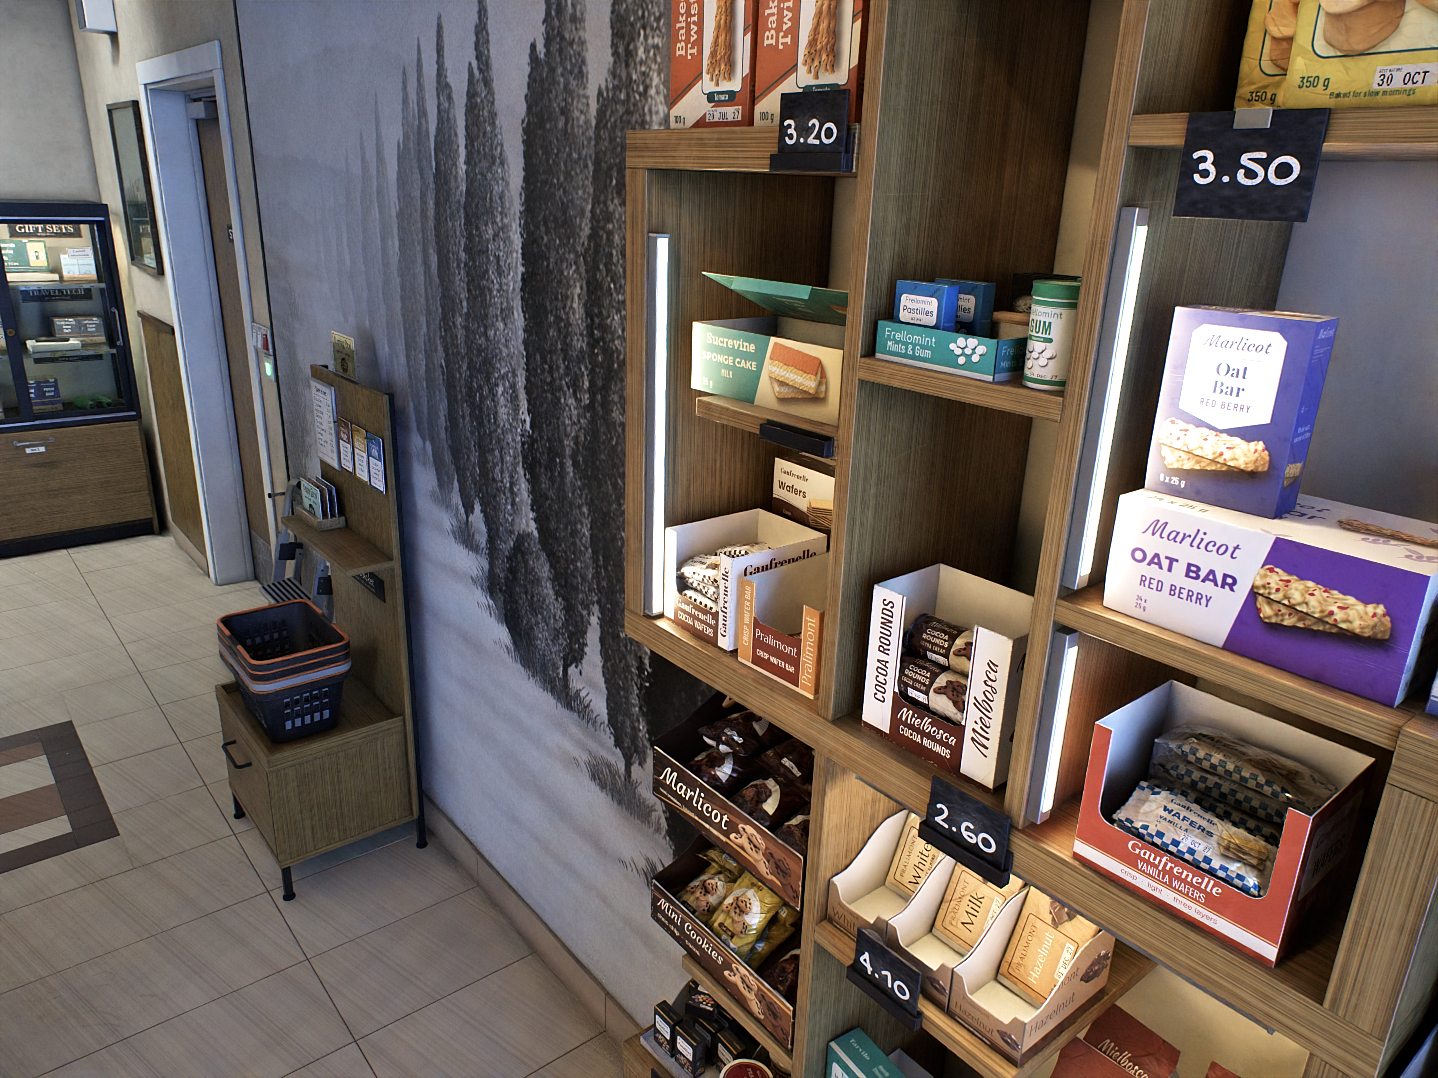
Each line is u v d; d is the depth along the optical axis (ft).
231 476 14.810
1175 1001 3.736
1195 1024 3.690
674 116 3.639
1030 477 3.801
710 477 4.287
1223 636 2.398
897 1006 3.408
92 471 16.241
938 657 3.225
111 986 7.739
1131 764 2.890
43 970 7.875
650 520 4.099
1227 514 2.408
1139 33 2.242
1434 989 2.429
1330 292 2.912
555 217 6.030
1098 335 2.454
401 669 8.741
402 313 8.036
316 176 8.931
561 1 5.577
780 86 3.208
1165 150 2.415
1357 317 2.871
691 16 3.466
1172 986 3.734
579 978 7.658
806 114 2.990
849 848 3.753
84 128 16.207
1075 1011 3.335
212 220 13.598
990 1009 3.374
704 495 4.293
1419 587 2.073
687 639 4.051
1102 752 2.668
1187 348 2.439
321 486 9.071
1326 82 2.065
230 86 10.323
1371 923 2.196
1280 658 2.308
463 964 8.052
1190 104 2.429
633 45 5.160
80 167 16.311
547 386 6.473
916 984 3.337
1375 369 2.860
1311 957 2.464
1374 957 2.204
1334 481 2.995
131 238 15.151
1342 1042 2.293
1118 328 2.425
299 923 8.438
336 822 8.790
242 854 9.256
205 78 11.008
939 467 3.462
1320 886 2.511
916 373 2.899
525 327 6.553
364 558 8.419
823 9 3.019
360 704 9.277
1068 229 3.500
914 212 3.037
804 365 3.406
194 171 13.461
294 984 7.805
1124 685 3.085
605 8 5.284
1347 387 2.923
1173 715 2.932
